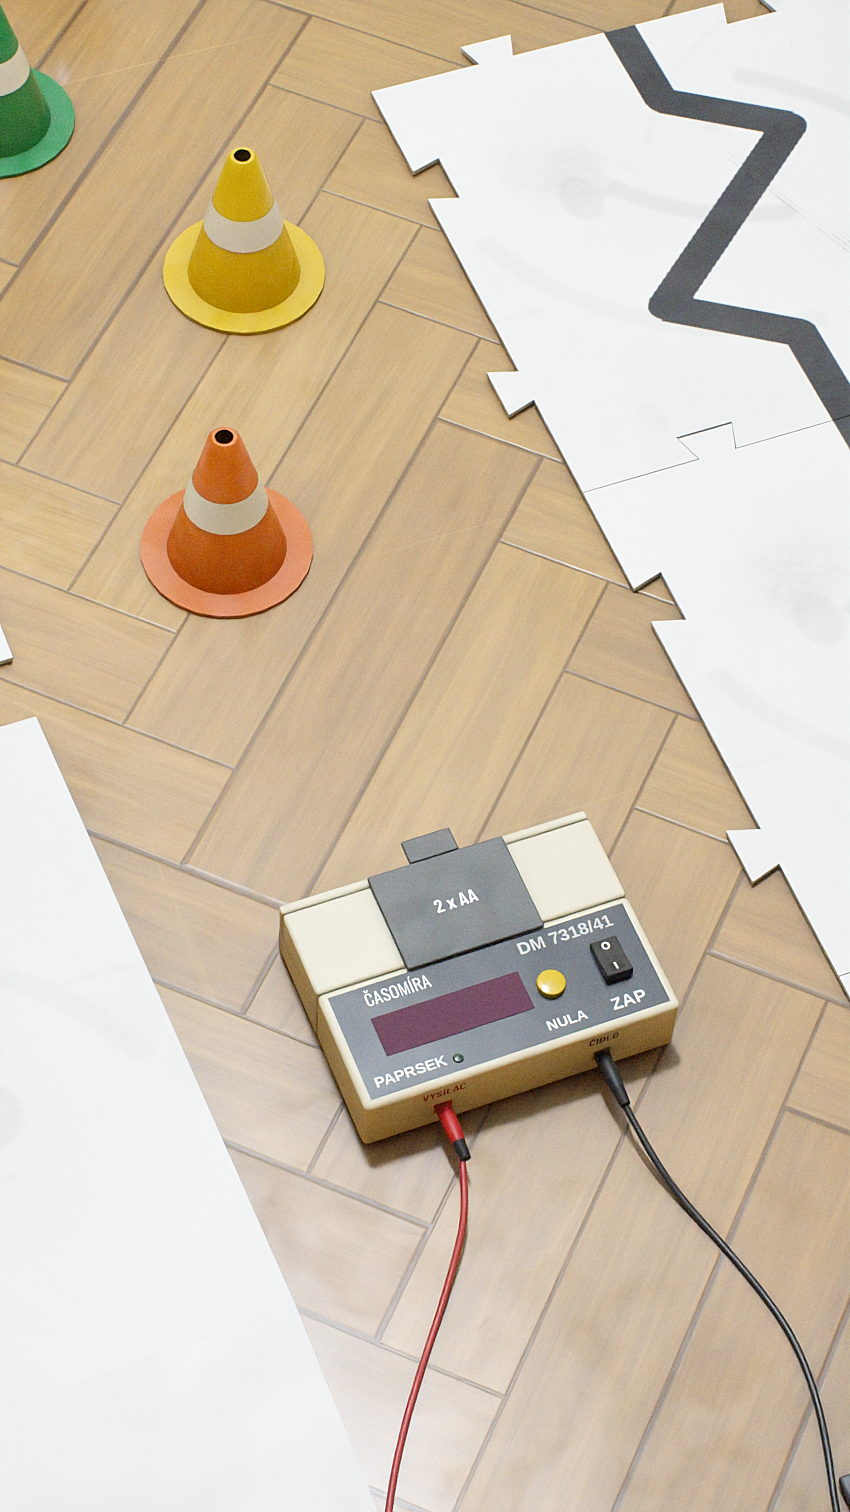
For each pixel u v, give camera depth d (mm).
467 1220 1379
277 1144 1396
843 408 1634
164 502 1586
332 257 1684
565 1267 1369
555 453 1616
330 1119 1403
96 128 1729
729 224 1701
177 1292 1281
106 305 1659
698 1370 1345
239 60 1761
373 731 1518
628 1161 1398
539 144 1729
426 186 1714
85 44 1764
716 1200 1389
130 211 1696
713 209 1707
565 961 1407
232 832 1484
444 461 1610
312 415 1624
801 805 1499
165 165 1716
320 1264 1365
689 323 1662
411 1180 1389
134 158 1718
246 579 1552
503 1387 1337
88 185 1705
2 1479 1230
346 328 1657
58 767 1500
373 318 1661
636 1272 1369
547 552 1581
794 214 1707
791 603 1564
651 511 1592
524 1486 1314
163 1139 1335
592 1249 1374
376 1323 1351
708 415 1628
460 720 1523
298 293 1665
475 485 1603
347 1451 1241
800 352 1654
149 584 1561
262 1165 1390
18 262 1673
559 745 1518
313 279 1671
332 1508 1228
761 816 1494
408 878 1424
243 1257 1292
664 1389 1340
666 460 1611
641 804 1501
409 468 1607
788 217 1706
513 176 1715
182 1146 1332
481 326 1661
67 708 1519
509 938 1412
